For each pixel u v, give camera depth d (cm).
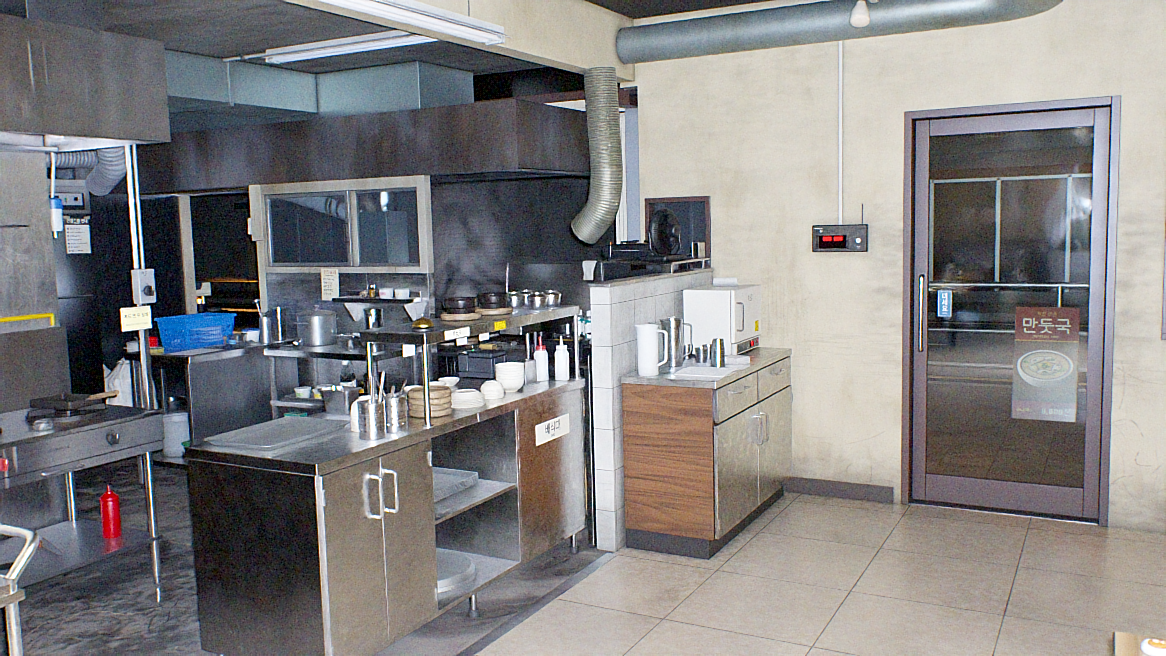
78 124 381.7
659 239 531.3
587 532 502.2
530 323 422.8
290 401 611.3
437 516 373.4
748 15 524.6
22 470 384.3
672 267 528.5
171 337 620.7
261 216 665.6
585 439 482.3
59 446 397.6
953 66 500.4
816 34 508.9
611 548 472.2
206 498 336.6
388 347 602.7
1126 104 465.6
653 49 551.8
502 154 567.4
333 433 355.0
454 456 432.0
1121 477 483.4
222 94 582.6
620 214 644.6
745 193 560.6
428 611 362.8
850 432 546.1
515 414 414.1
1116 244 473.5
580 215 557.4
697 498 455.7
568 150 614.7
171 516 550.7
